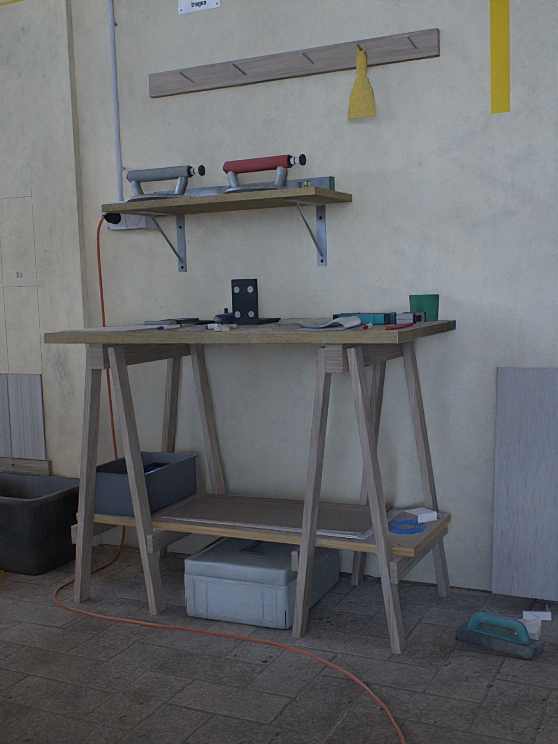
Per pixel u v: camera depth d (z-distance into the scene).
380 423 2.530
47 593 2.543
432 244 2.410
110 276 2.889
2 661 2.084
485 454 2.406
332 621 2.262
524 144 2.277
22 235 2.995
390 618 2.047
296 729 1.721
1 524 2.713
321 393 2.063
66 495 2.748
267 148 2.595
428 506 2.398
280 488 2.695
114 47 2.760
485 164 2.325
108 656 2.092
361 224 2.493
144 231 2.813
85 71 2.847
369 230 2.484
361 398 2.021
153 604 2.341
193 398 2.798
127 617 2.336
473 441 2.417
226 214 2.678
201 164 2.697
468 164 2.345
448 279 2.400
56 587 2.592
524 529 2.293
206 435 2.685
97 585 2.597
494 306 2.354
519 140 2.281
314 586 2.368
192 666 2.022
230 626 2.251
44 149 2.917
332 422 2.596
